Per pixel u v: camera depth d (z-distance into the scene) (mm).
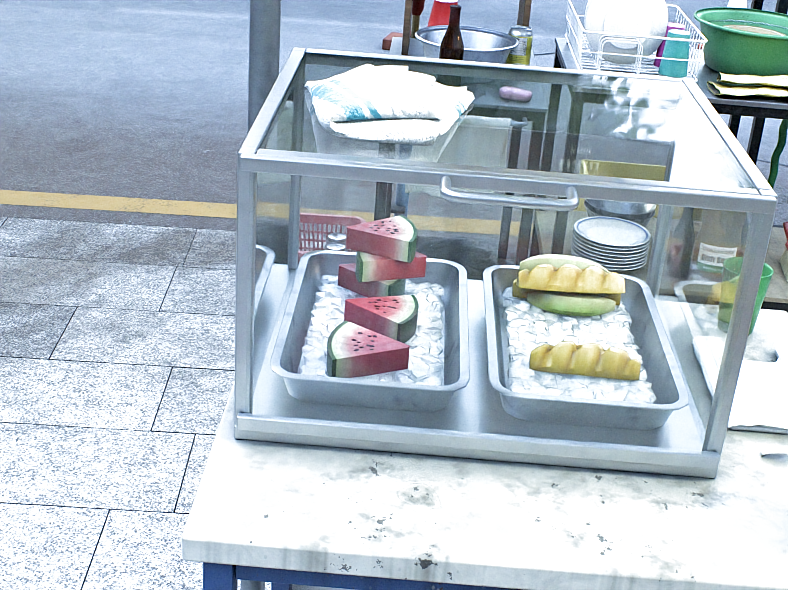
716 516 1098
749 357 1401
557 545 1042
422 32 3073
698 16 3071
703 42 2792
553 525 1069
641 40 2897
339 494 1090
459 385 1178
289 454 1145
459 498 1097
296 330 1304
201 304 3225
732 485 1148
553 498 1108
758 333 1462
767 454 1204
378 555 1016
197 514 1047
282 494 1084
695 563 1031
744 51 2946
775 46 2917
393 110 1072
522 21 3173
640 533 1066
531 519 1075
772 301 3022
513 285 1413
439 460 1153
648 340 1342
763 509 1114
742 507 1115
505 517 1075
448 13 6212
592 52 2816
